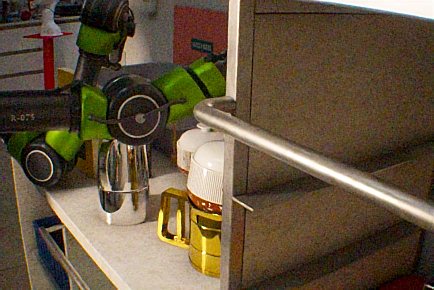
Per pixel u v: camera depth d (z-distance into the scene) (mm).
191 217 813
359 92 714
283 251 716
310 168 425
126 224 958
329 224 759
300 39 623
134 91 800
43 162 1042
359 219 802
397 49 740
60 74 1190
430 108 838
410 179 860
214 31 1522
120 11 944
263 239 685
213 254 798
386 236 831
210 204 769
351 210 782
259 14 577
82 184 1127
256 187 650
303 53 632
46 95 781
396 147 806
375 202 374
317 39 639
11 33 4676
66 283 1428
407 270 957
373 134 760
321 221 746
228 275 669
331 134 704
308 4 614
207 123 542
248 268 685
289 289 689
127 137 819
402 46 746
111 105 794
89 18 946
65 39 5032
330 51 658
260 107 617
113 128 805
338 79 682
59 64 5074
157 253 873
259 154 637
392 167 744
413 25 749
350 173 394
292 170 679
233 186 628
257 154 635
